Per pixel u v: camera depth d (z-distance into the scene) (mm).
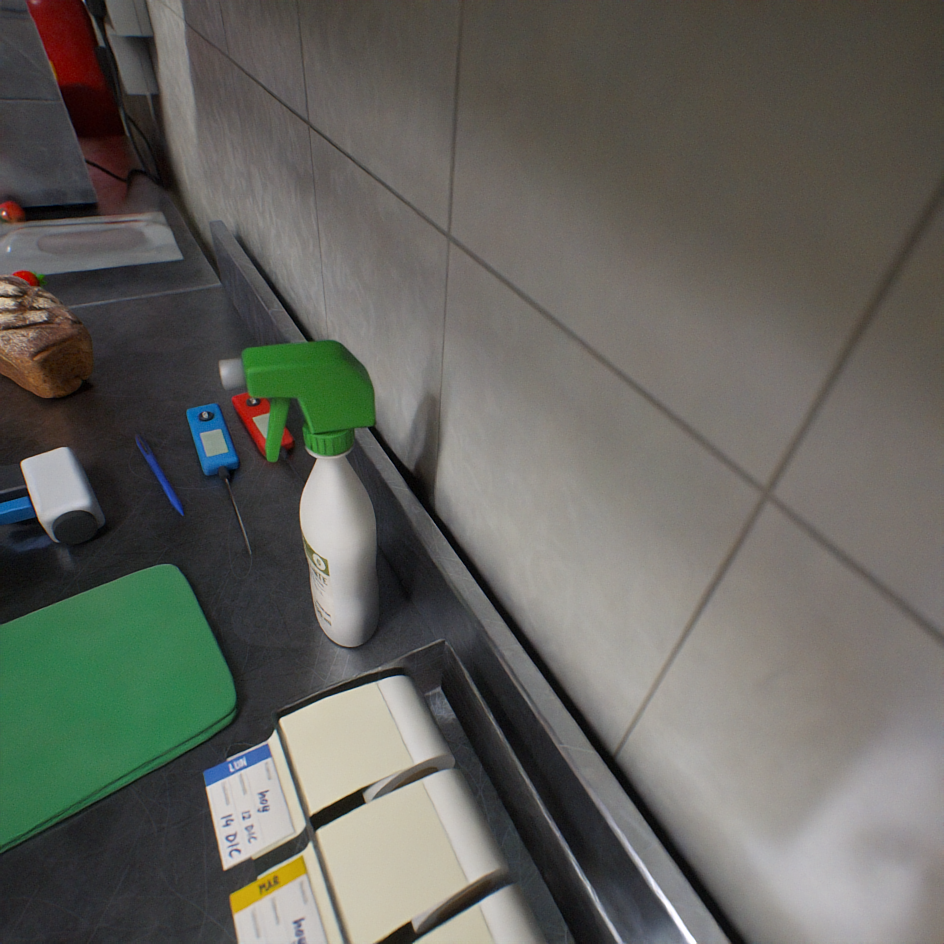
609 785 360
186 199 1239
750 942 328
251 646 510
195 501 620
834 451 202
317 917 336
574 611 385
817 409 204
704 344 236
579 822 382
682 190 223
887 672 210
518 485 398
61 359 684
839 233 181
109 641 489
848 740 233
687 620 294
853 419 193
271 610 537
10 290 682
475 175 334
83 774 417
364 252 504
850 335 187
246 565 570
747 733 280
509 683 413
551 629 419
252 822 366
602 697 387
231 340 839
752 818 295
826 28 168
